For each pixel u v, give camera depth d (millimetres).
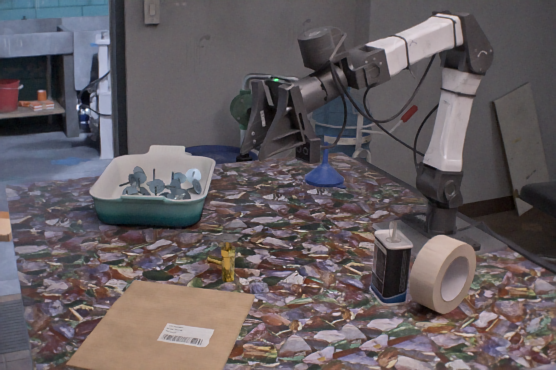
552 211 2882
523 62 3791
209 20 2938
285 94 1063
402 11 3188
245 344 1008
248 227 1444
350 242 1383
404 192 1683
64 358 948
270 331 1046
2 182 4321
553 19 3803
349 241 1387
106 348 971
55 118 5871
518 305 1133
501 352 992
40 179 4403
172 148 1694
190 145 3072
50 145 5176
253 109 1131
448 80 1306
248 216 1504
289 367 953
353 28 3252
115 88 2904
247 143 1127
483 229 1470
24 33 5498
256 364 958
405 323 1077
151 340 1000
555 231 3777
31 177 4441
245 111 2714
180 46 2917
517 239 3661
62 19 5604
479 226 1486
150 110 2944
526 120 3867
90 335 1004
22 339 2553
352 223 1481
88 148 5123
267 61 3112
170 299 1124
